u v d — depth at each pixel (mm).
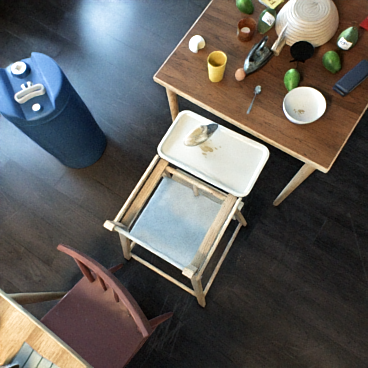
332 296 1673
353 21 1309
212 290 1721
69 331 1286
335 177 1871
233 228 1819
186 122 1237
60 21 2396
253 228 1811
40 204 1953
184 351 1640
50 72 1442
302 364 1588
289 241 1774
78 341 1272
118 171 1986
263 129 1191
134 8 2387
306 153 1148
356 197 1825
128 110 2121
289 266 1732
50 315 1310
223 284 1727
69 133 1613
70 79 2231
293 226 1798
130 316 1285
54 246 1864
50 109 1425
